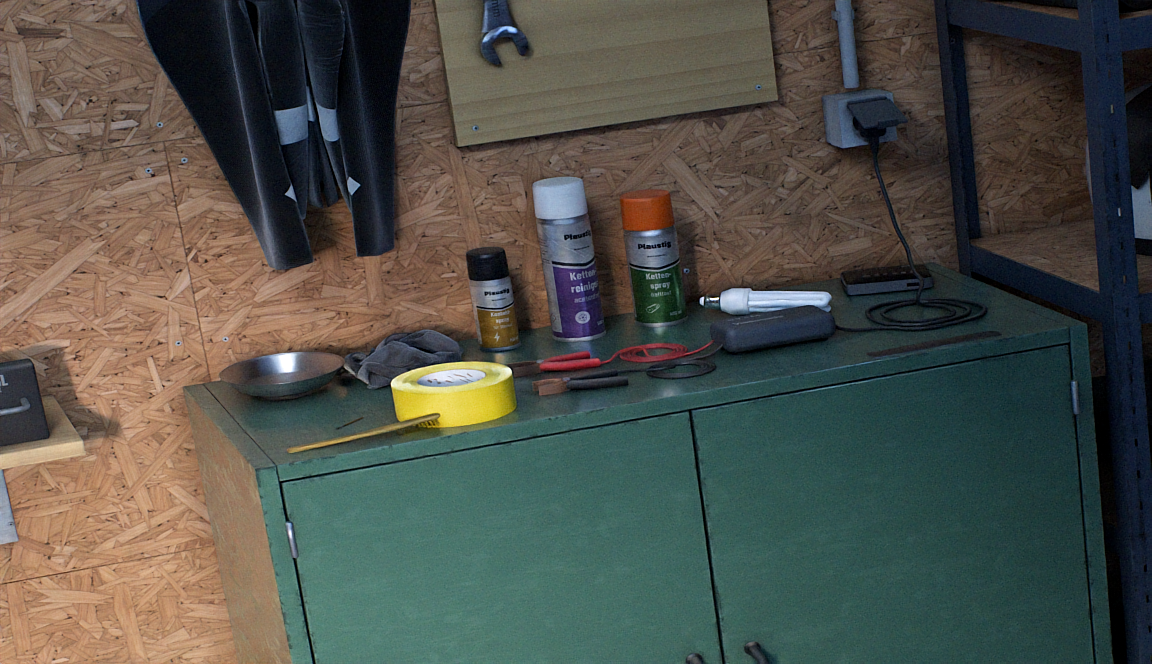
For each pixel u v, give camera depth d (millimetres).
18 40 3220
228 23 3161
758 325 3286
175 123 3305
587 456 3135
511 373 3152
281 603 3075
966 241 3638
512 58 3392
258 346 3419
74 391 3365
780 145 3551
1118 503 3400
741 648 3270
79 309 3337
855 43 3542
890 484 3265
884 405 3231
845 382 3213
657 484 3172
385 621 3120
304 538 3060
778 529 3237
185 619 3497
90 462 3398
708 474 3188
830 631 3300
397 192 3414
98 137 3282
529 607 3169
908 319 3382
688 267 3563
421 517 3095
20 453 3119
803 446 3215
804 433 3210
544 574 3163
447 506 3101
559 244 3389
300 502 3046
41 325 3328
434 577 3122
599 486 3151
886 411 3234
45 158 3271
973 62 3599
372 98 3350
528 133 3427
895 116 3476
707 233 3557
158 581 3471
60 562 3425
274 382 3337
